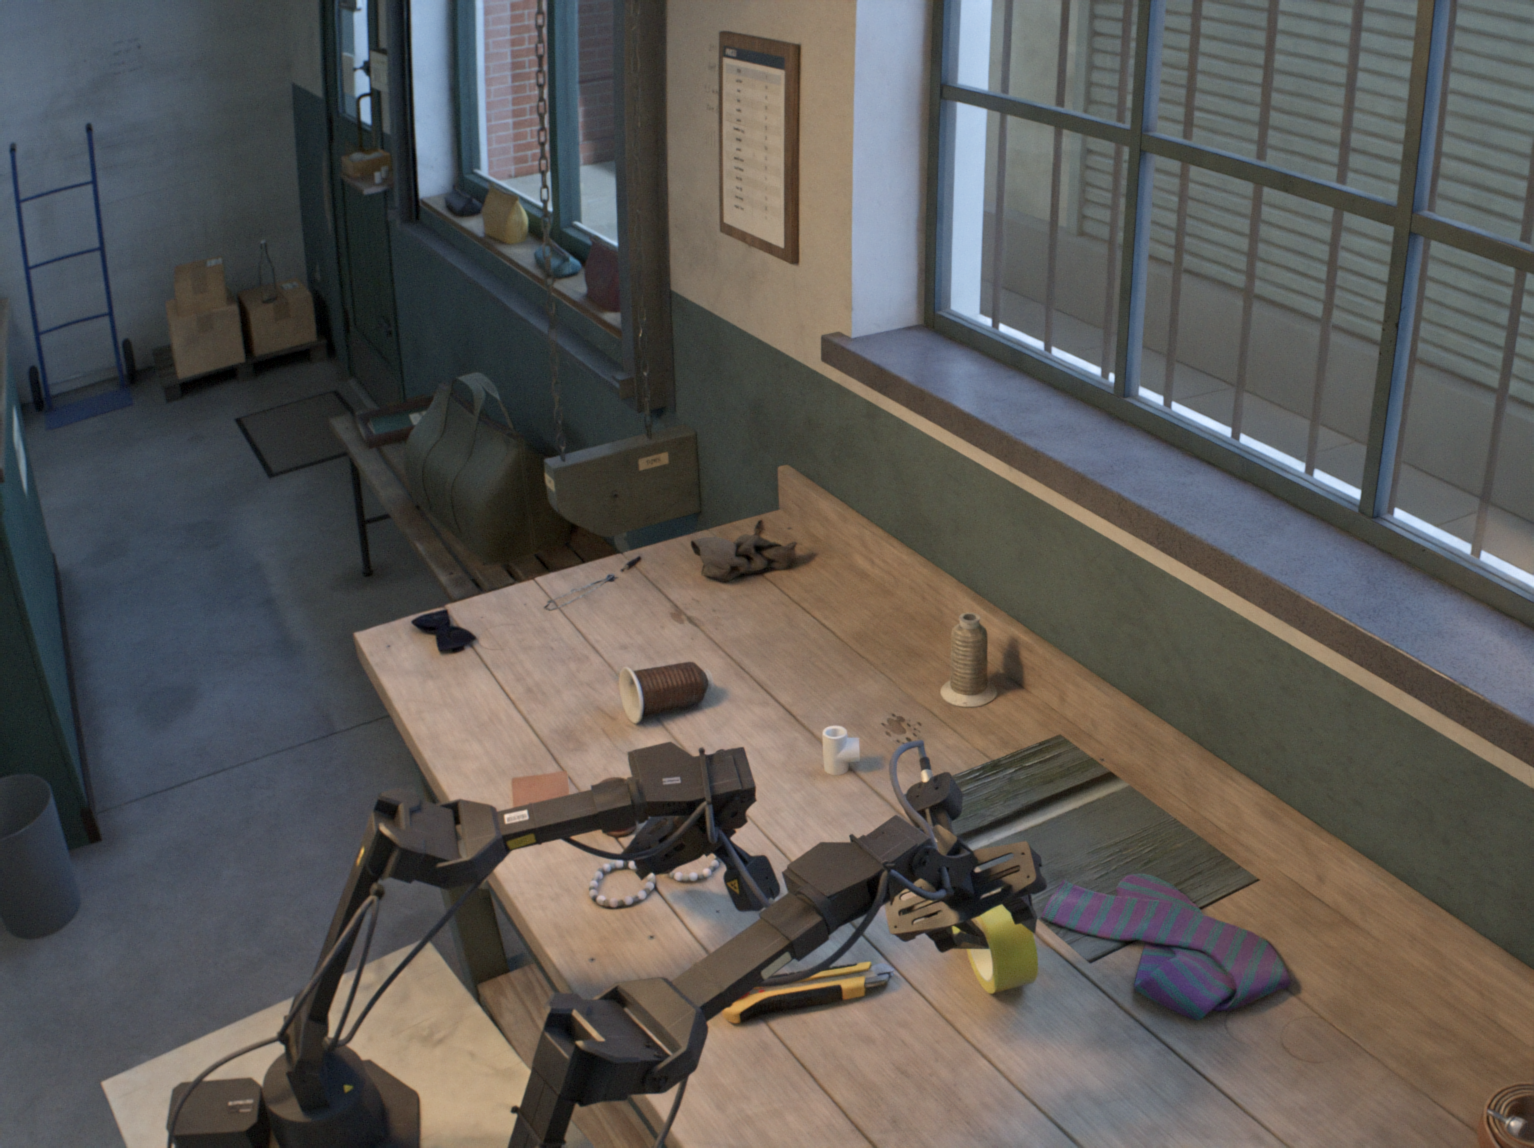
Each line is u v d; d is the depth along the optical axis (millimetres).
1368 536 1639
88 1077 2217
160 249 5281
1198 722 1764
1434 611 1511
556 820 1351
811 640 2067
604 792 1383
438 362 4111
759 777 1782
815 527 2335
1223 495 1722
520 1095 1510
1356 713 1554
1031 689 1978
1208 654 1715
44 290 4977
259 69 5235
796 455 2374
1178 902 1619
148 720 3225
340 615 3734
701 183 2395
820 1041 1411
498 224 3444
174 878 2735
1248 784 1701
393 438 3631
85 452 4659
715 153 2327
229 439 4771
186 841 2846
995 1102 1360
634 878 1599
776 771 1795
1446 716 1416
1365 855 1604
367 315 4900
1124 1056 1424
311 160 5243
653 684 1839
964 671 1931
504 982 2283
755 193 2218
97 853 2765
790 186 2129
